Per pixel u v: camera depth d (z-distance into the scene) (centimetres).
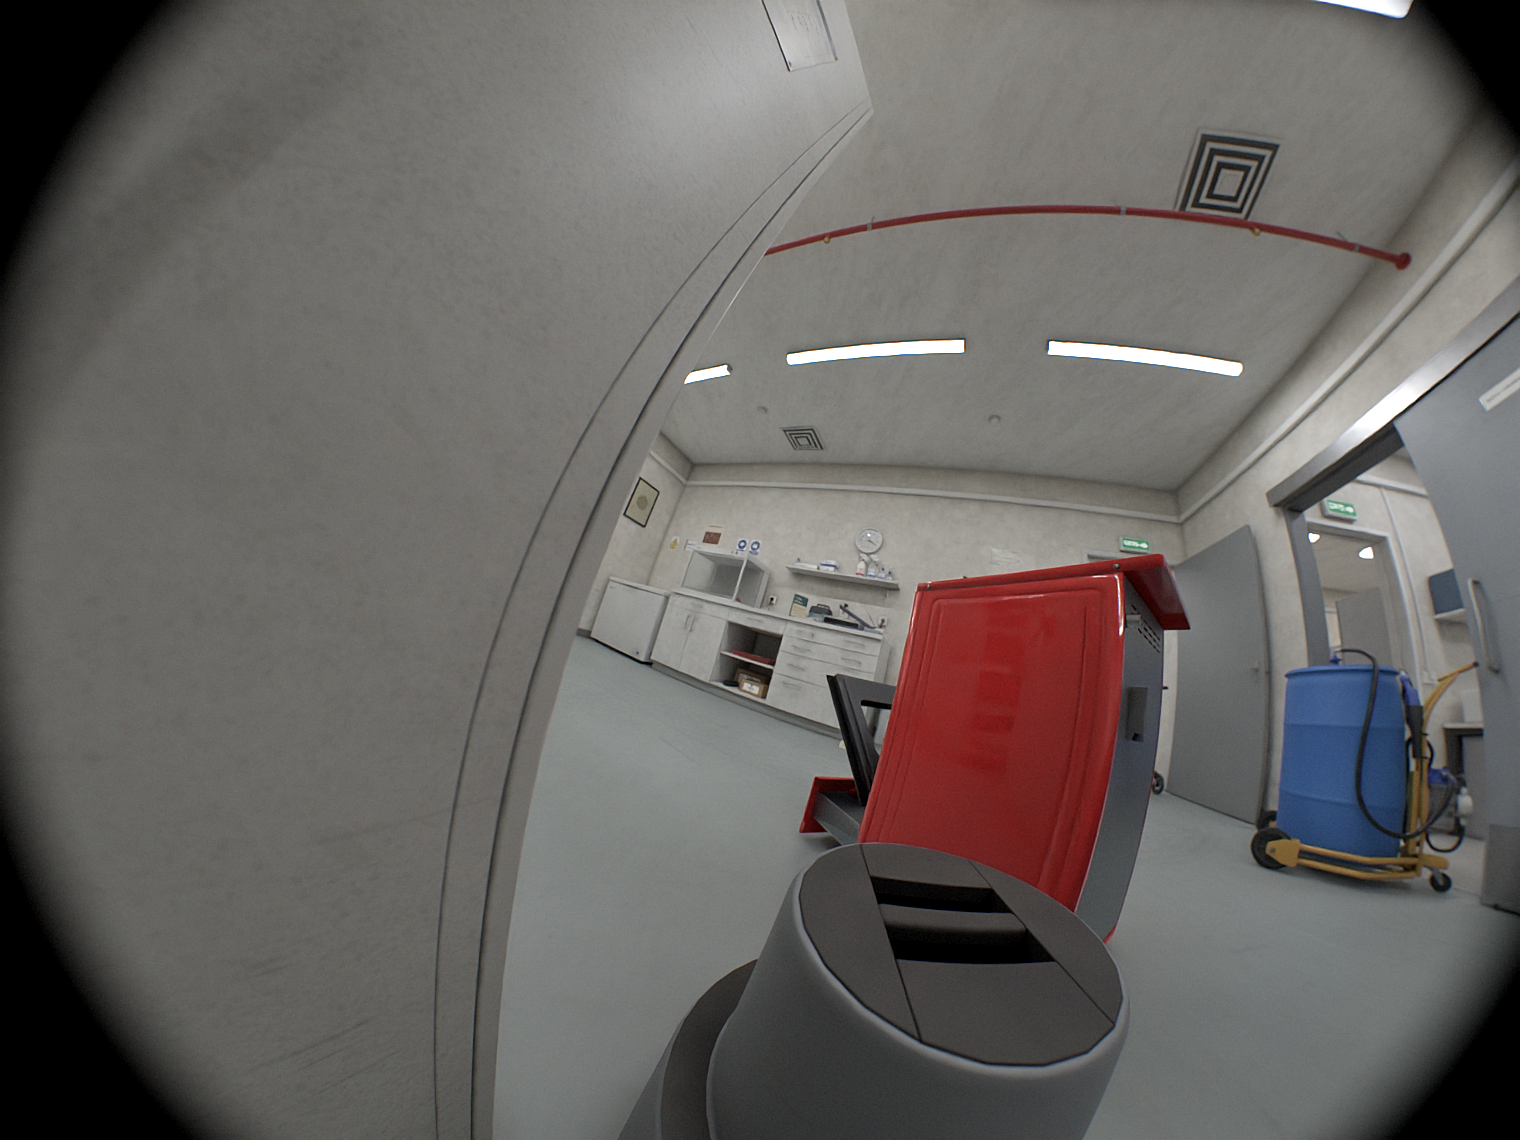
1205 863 67.4
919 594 89.2
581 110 11.0
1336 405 75.3
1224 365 128.9
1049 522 303.9
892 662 318.0
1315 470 91.4
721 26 15.6
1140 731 39.4
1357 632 98.9
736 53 18.4
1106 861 36.6
